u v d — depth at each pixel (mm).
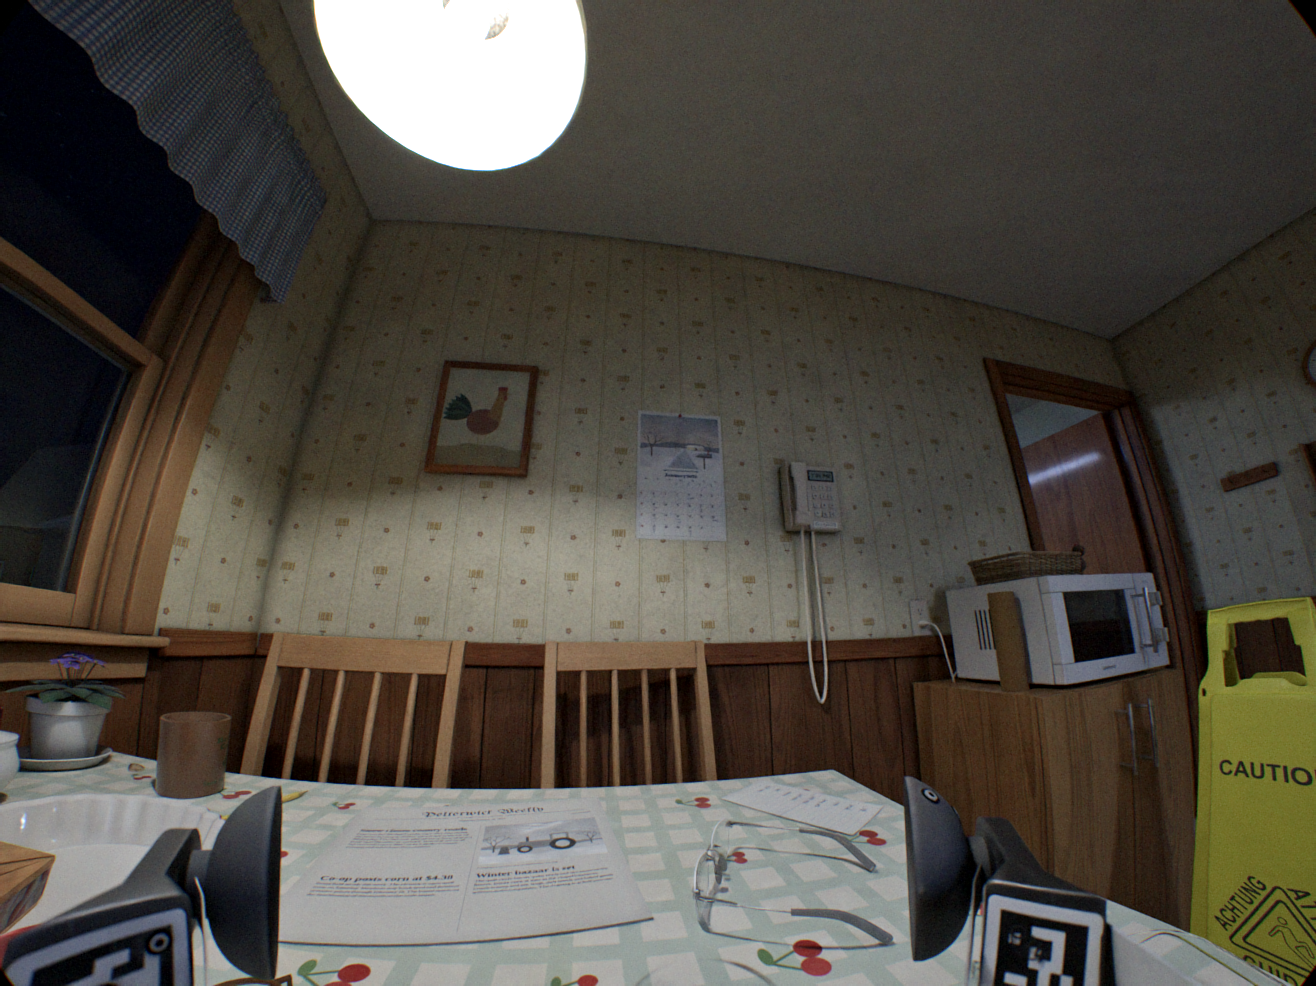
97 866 220
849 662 1240
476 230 1478
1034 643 957
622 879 341
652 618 1187
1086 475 2033
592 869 357
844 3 843
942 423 1566
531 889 321
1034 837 785
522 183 1343
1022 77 935
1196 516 1571
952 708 1075
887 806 479
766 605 1250
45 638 451
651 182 1354
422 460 1208
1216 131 910
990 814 910
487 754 1023
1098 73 866
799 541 1326
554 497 1241
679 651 1064
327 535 1105
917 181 1302
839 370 1551
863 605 1299
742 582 1259
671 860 378
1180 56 768
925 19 848
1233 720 583
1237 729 572
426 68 531
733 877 346
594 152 1251
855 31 903
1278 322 1195
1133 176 1132
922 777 1151
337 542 1105
